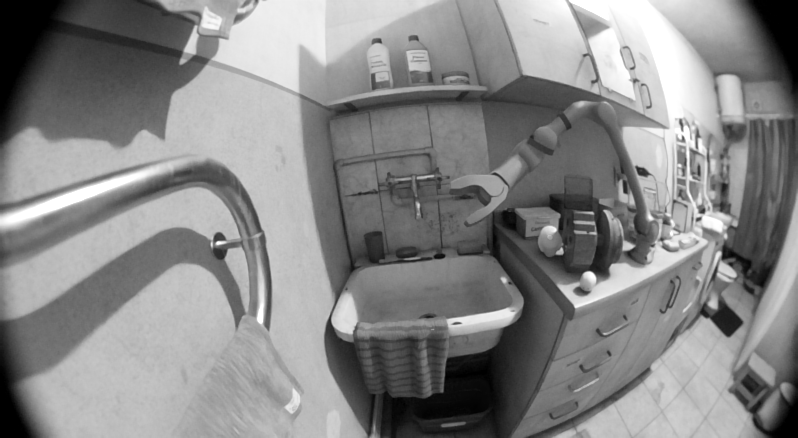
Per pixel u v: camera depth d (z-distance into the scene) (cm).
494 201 51.8
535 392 51.4
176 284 17.1
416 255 93.0
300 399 25.0
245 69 27.5
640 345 48.7
